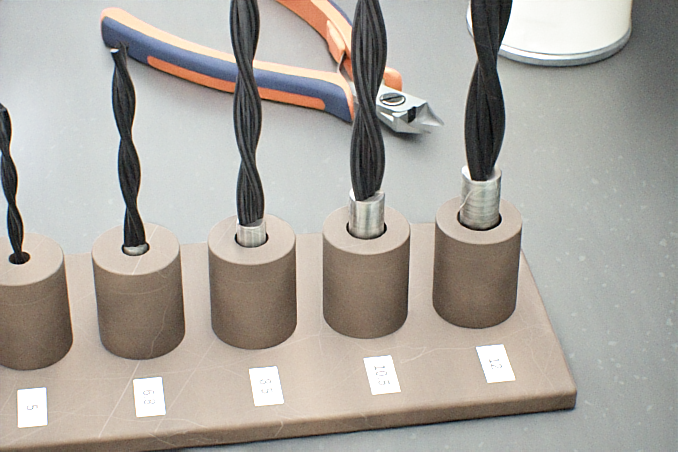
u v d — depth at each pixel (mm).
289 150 625
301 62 675
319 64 674
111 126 637
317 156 622
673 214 594
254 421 498
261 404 502
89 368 515
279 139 631
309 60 676
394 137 632
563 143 629
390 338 527
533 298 543
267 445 501
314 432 502
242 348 523
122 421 497
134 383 509
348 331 526
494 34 484
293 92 644
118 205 597
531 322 534
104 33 682
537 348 524
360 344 525
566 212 595
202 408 501
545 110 647
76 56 679
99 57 678
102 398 504
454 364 518
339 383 511
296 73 644
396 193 603
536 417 511
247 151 492
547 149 626
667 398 517
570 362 531
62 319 512
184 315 527
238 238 512
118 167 493
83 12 708
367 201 508
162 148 626
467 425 508
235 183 608
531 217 592
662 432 505
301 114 644
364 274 512
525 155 623
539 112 646
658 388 521
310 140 630
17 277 498
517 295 544
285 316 521
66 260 558
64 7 711
